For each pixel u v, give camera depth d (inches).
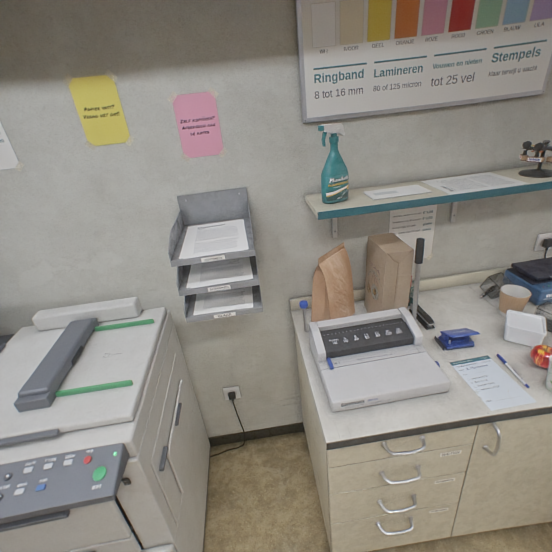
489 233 60.64
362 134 50.45
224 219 53.75
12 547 38.72
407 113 49.81
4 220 50.28
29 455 34.97
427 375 43.31
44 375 40.49
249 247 43.28
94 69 43.16
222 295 50.08
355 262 60.23
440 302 60.23
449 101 49.10
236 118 47.56
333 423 40.82
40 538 38.66
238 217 53.86
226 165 50.29
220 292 50.91
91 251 53.90
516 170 54.03
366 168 52.83
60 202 49.99
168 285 58.15
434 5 43.66
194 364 66.57
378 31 44.20
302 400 69.59
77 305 53.31
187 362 66.16
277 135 49.19
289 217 55.06
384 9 43.21
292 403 74.60
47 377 40.13
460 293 62.05
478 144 53.10
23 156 46.74
